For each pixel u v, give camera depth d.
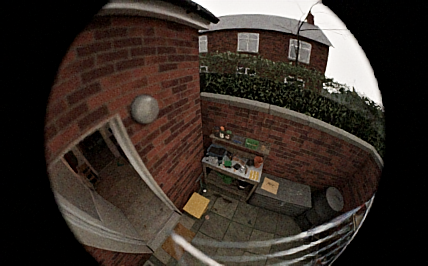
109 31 0.248
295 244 1.096
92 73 0.291
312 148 1.237
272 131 1.449
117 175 2.283
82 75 0.241
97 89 0.355
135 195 1.946
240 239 1.392
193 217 1.741
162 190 1.135
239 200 2.036
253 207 1.885
